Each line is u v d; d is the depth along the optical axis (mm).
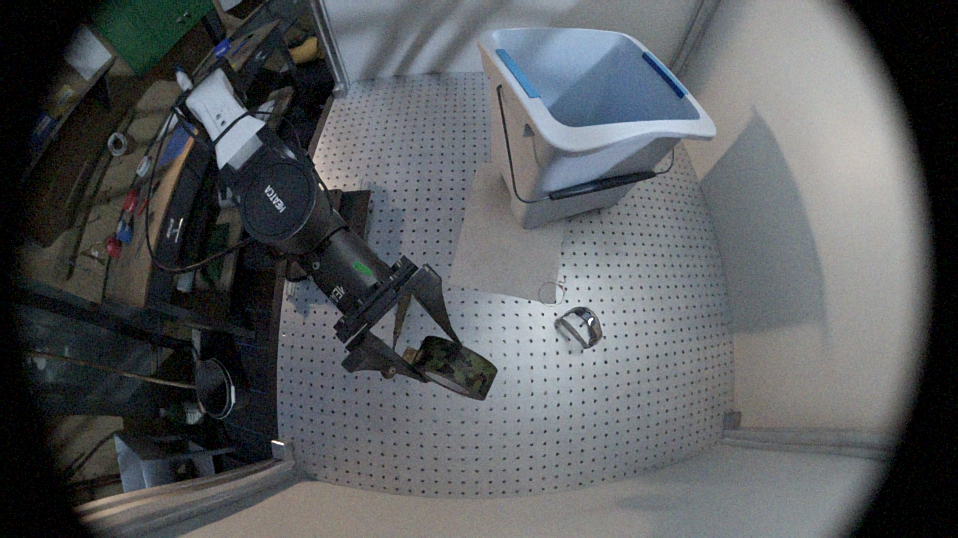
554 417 532
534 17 602
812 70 160
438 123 737
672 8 448
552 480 492
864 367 123
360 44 669
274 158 166
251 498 301
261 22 2841
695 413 518
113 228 655
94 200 476
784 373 354
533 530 337
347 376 553
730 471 321
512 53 435
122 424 530
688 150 727
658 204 673
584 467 498
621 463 495
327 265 231
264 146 223
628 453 502
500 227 647
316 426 519
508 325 586
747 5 235
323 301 598
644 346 570
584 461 502
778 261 410
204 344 1384
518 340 578
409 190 674
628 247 636
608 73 506
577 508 395
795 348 332
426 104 761
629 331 580
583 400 541
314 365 557
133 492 89
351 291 234
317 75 2071
